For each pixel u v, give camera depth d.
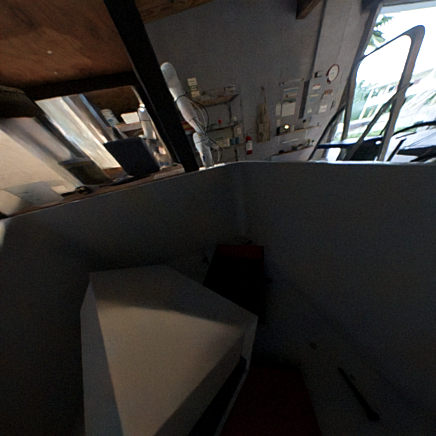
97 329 0.136
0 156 0.360
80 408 0.185
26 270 0.213
